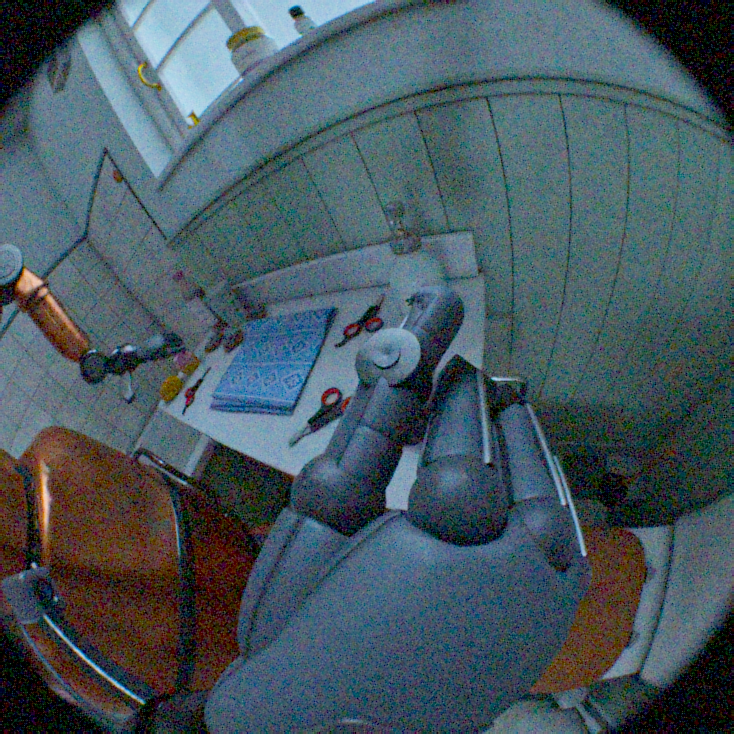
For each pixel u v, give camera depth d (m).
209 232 0.496
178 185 0.404
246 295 0.610
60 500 0.090
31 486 0.072
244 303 0.642
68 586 0.052
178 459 1.140
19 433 0.404
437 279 0.288
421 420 0.082
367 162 0.297
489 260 0.360
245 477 0.898
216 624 0.156
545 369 0.494
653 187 0.129
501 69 0.123
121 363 0.377
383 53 0.158
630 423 0.488
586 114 0.120
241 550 0.269
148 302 0.946
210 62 0.216
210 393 0.461
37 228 0.393
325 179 0.336
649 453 0.520
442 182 0.288
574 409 0.554
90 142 0.261
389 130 0.247
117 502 0.151
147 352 0.433
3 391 0.340
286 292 0.553
